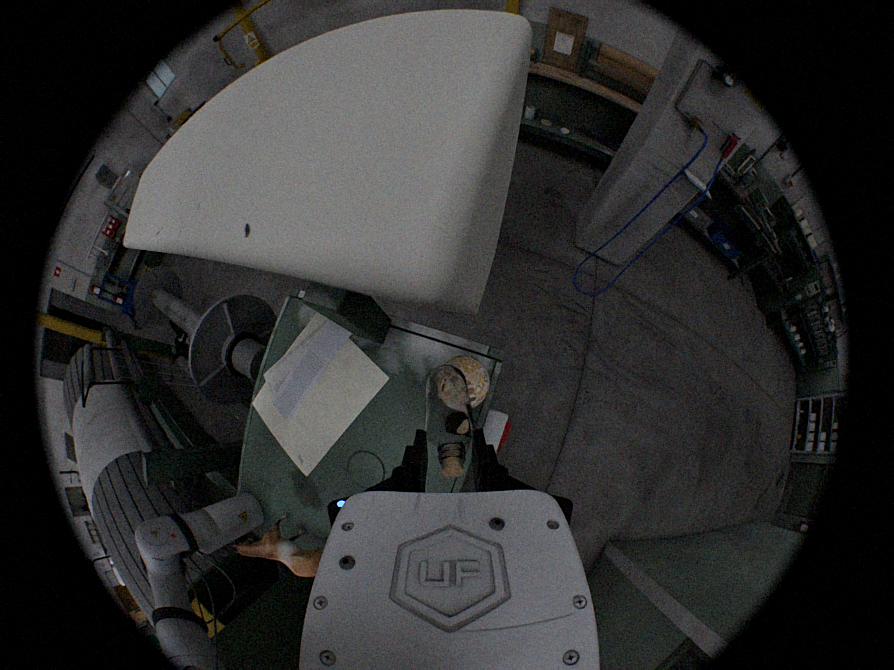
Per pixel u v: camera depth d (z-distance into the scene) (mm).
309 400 416
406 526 75
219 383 697
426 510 83
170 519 161
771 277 746
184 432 1087
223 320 657
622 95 737
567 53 628
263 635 245
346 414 407
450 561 61
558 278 1384
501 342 1340
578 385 1268
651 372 1237
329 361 425
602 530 1085
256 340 813
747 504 788
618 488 1131
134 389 944
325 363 425
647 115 402
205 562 395
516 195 1516
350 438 400
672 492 1060
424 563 59
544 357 1309
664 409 1185
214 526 236
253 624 266
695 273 1325
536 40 611
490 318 1367
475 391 282
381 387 411
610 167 863
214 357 651
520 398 1281
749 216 552
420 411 401
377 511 82
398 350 421
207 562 403
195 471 489
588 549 1068
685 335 1251
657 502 1066
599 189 1028
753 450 930
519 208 1492
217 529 238
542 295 1371
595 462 1180
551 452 1216
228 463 668
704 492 996
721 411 1103
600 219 1073
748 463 919
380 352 423
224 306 634
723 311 1241
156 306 888
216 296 1581
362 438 399
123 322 1925
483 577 54
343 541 67
